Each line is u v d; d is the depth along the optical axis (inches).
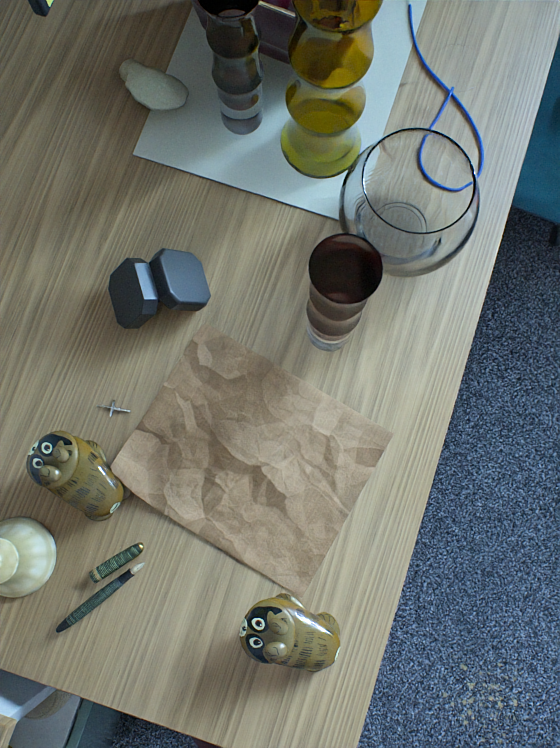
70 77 30.64
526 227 60.95
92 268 28.95
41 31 31.05
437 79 30.82
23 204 29.44
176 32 31.18
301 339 28.53
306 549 26.84
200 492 27.16
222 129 30.20
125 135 30.15
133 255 29.09
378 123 30.40
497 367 58.46
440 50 31.27
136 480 26.78
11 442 27.48
